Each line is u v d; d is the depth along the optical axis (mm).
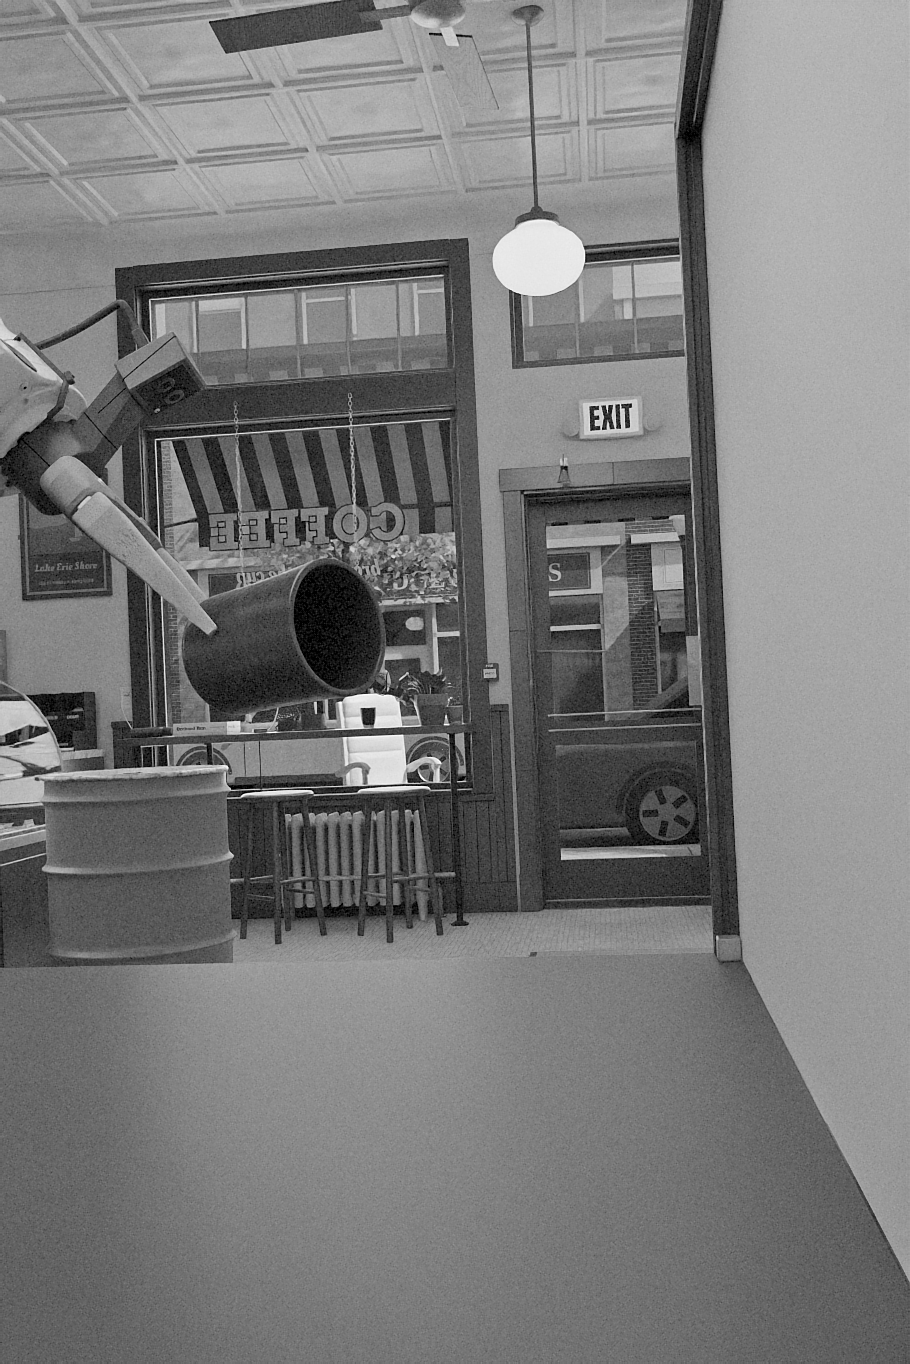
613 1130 954
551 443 6610
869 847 739
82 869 4213
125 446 6848
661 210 6525
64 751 6371
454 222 6627
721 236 1405
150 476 6934
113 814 4200
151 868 4205
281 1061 1188
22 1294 721
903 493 616
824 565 846
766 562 1148
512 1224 788
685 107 1519
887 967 705
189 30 4858
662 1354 623
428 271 6778
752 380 1188
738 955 1549
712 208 1491
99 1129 1011
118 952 4186
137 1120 1029
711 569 1596
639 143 6004
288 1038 1273
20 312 6948
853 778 779
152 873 4207
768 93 1000
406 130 5768
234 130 5667
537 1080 1091
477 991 1448
